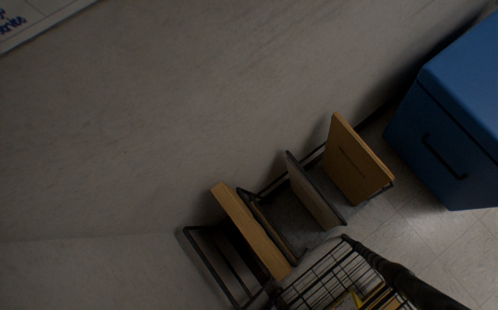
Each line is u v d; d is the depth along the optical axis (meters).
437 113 0.810
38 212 0.373
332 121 0.794
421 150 1.051
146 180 0.484
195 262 0.783
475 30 0.751
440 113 0.798
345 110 0.945
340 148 0.886
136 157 0.416
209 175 0.640
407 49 0.857
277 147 0.793
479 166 0.811
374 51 0.696
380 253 1.230
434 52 1.118
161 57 0.307
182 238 0.814
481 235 1.250
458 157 0.872
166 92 0.352
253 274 1.114
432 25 0.831
